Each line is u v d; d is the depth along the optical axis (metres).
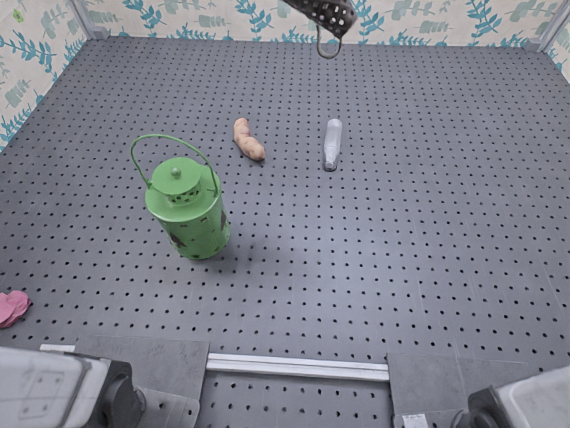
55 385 0.271
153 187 0.511
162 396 0.436
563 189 0.679
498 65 0.931
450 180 0.694
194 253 0.567
